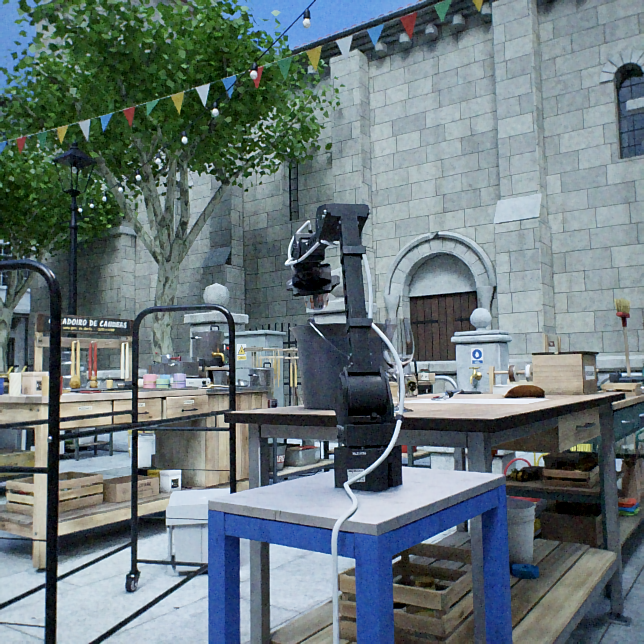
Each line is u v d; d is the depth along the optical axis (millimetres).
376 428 1059
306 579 2965
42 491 3166
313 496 996
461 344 5419
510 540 2249
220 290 9344
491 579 1139
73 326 4116
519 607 1865
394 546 844
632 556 3232
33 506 3439
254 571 1659
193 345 4758
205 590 2840
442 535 3714
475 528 1338
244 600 2706
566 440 1899
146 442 6665
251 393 4517
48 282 1690
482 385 5295
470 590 1891
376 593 805
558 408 1682
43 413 3197
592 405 2018
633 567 3054
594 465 3024
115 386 10339
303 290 1852
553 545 2514
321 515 863
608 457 2453
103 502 3671
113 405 3536
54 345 1672
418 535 898
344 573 1705
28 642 2317
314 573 3052
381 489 1033
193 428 2845
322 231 1287
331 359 1704
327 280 1843
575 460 3239
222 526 968
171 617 2530
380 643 799
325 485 1092
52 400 1660
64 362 7768
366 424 1124
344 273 1216
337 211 1227
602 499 2681
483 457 1337
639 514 3314
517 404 1790
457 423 1321
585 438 2100
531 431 1622
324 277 1832
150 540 3727
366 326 1151
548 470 2862
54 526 1637
